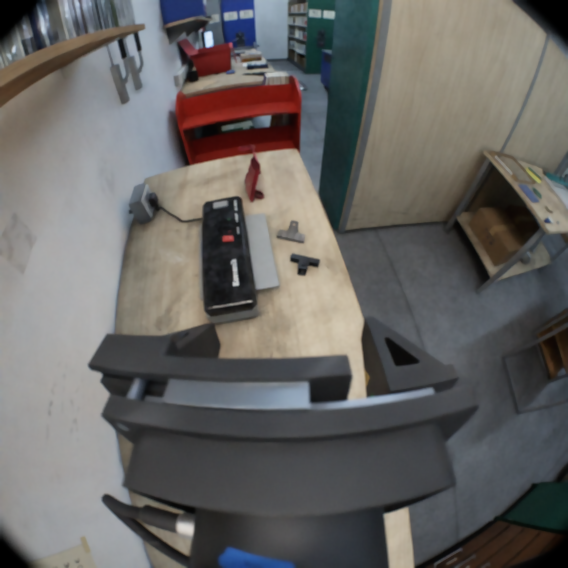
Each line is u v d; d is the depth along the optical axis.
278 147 1.639
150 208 0.725
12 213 0.234
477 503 0.845
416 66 0.719
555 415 1.008
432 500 0.936
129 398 0.057
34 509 0.114
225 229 0.615
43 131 0.273
